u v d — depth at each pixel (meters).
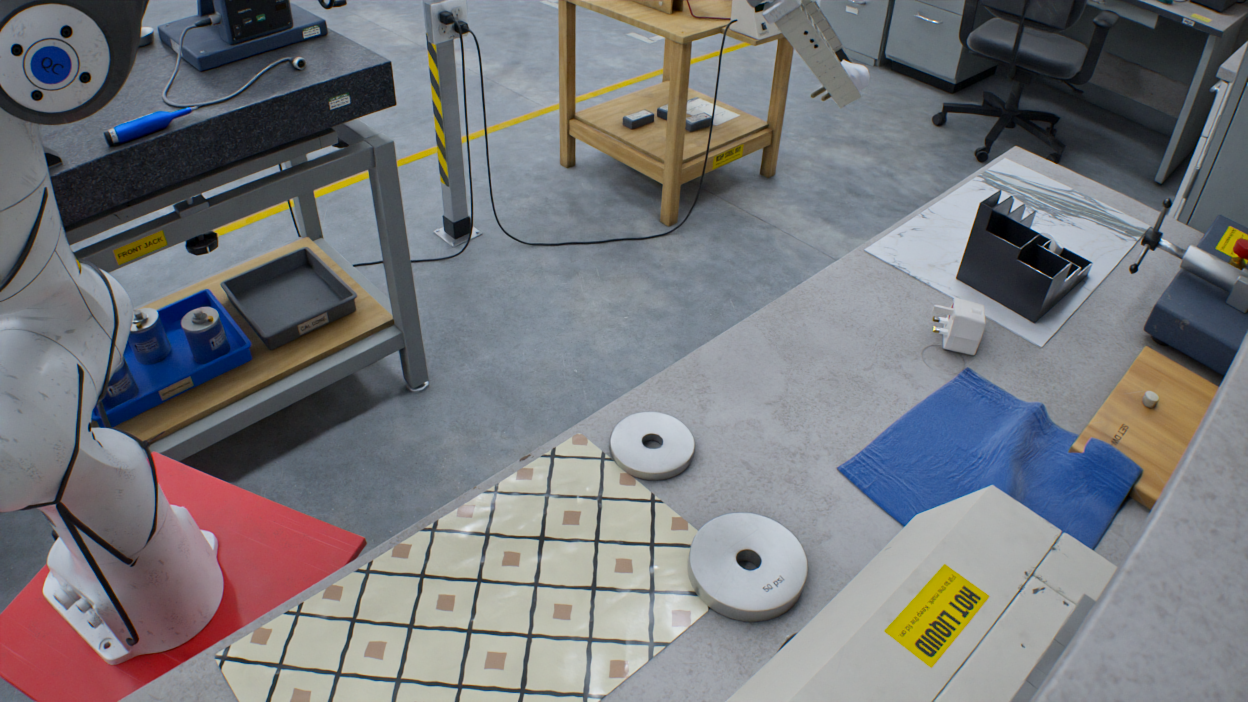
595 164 3.158
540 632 0.667
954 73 3.721
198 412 1.778
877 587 0.445
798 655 0.426
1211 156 1.206
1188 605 0.185
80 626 0.806
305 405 2.125
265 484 1.914
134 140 1.358
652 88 3.211
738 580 0.690
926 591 0.418
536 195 2.969
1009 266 0.995
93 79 0.438
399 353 2.123
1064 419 0.869
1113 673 0.172
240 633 0.654
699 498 0.782
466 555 0.724
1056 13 2.798
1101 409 0.856
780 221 2.869
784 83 2.871
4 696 1.436
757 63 4.027
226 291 2.043
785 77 2.858
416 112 3.508
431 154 3.205
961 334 0.935
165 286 2.517
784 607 0.677
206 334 1.847
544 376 2.232
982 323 0.923
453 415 2.112
